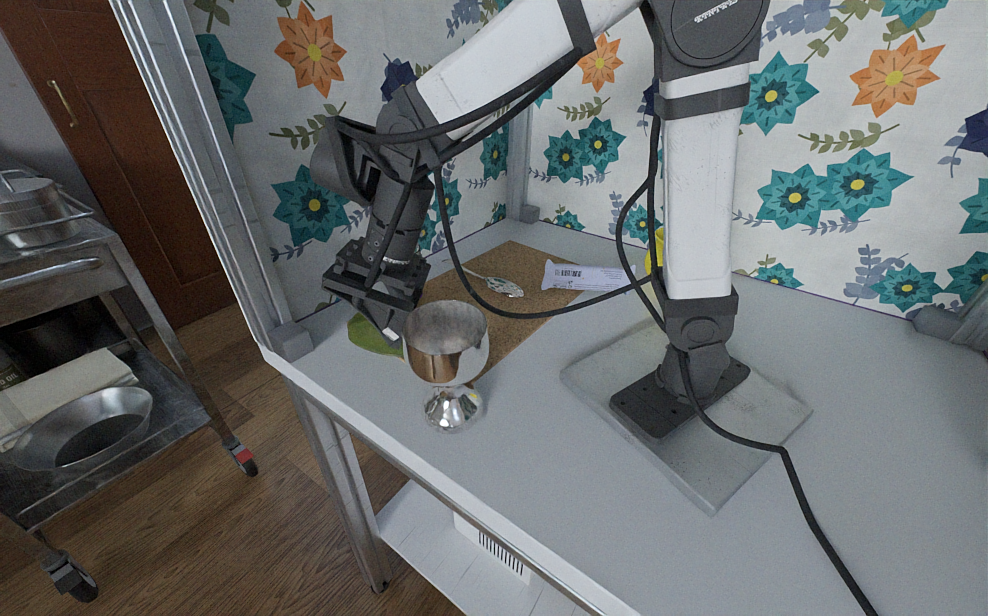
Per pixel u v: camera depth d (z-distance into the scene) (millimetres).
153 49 327
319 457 671
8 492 897
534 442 413
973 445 432
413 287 435
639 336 554
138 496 1166
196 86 359
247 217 434
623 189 816
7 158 1203
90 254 791
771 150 646
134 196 1558
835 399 484
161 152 1590
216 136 384
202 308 1906
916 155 555
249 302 474
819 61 568
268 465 1268
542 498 361
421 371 351
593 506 357
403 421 430
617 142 780
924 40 505
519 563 781
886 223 606
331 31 479
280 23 431
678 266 358
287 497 1181
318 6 457
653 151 363
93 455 902
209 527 1099
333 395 458
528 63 300
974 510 368
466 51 304
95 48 1347
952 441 436
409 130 334
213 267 1895
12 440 989
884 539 342
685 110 284
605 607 311
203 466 1256
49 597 948
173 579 990
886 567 322
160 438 1034
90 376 1125
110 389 1076
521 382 488
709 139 299
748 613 292
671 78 277
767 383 482
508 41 295
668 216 346
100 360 1182
